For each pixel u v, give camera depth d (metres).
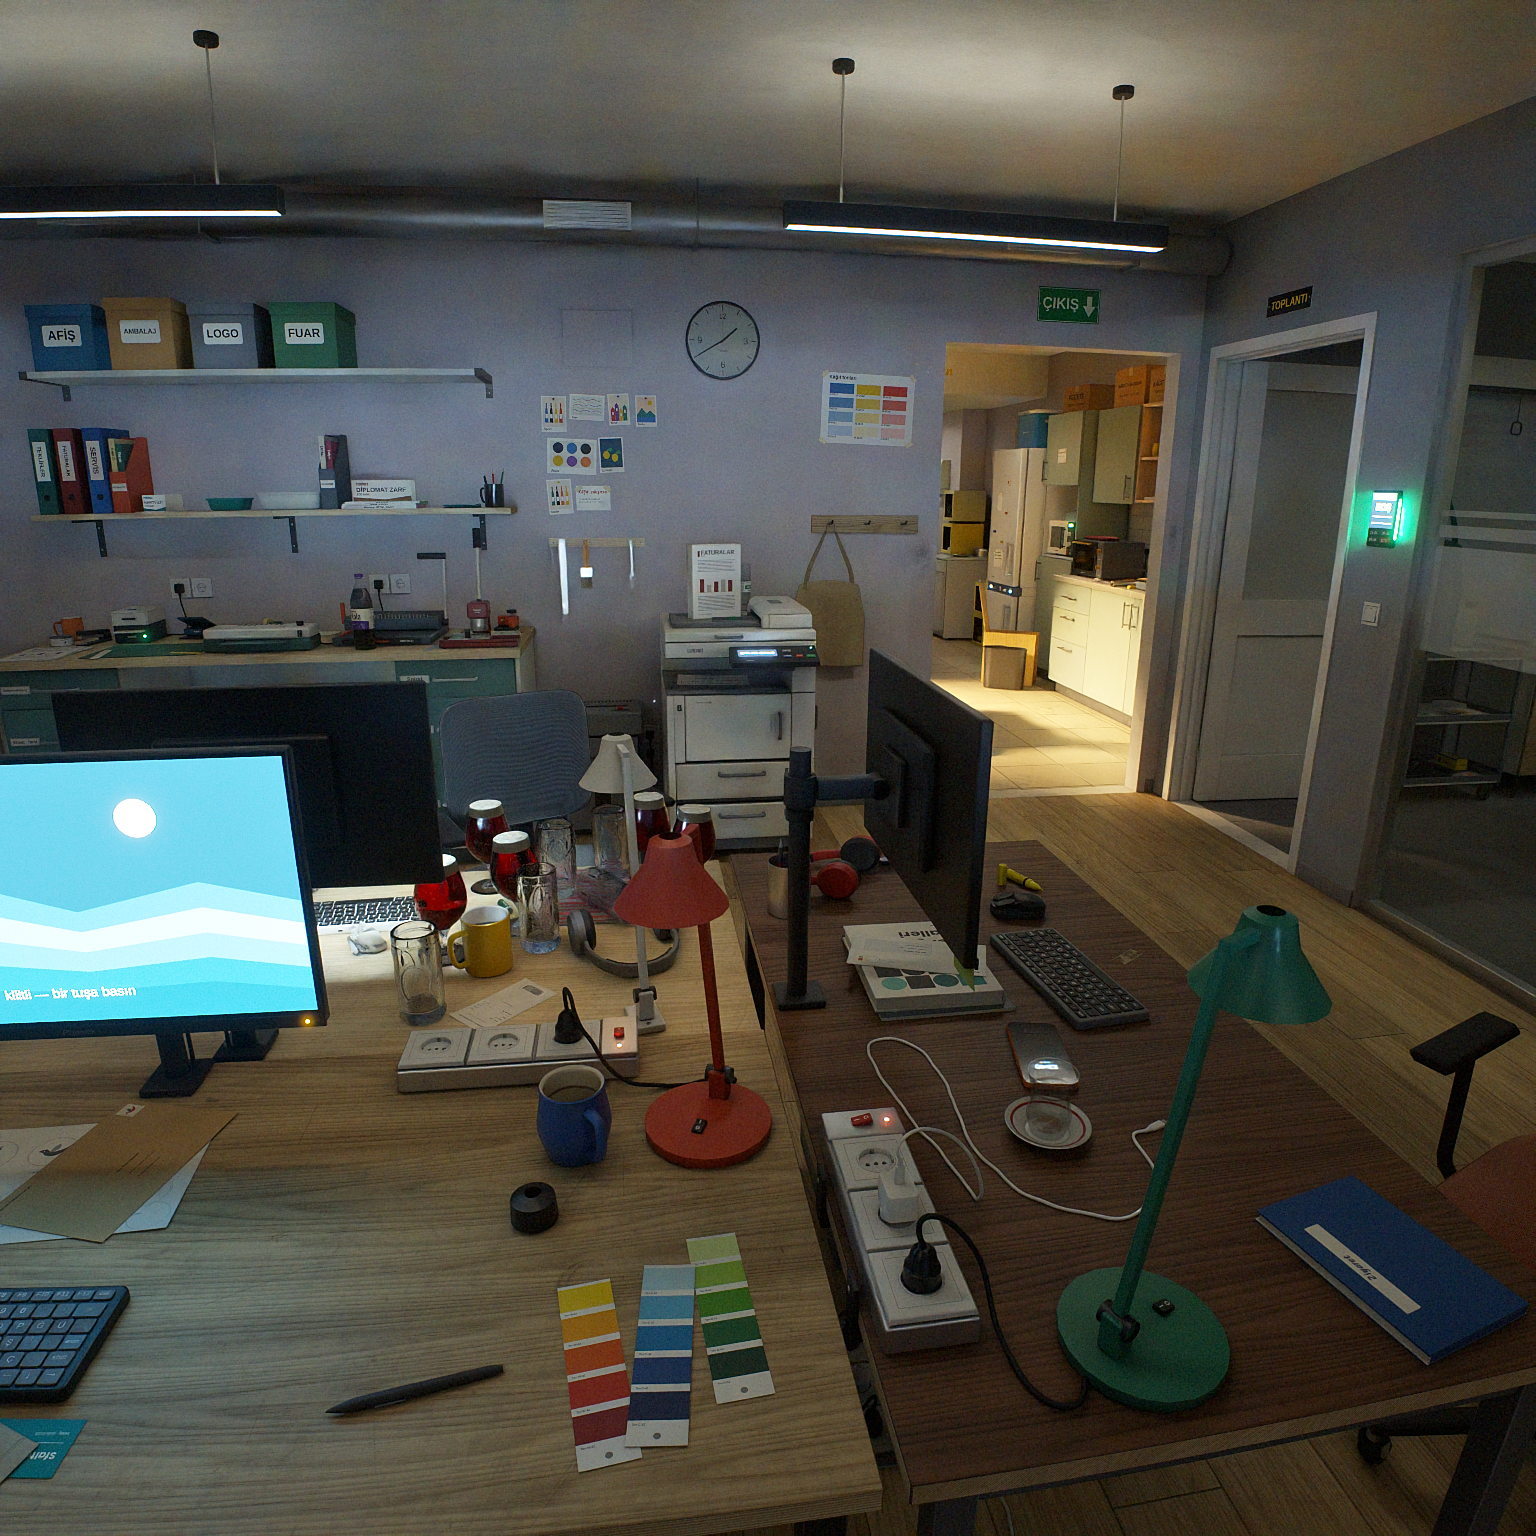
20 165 3.298
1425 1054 1.462
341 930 1.719
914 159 3.452
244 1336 0.861
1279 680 4.695
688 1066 1.306
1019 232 2.814
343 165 3.477
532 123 3.107
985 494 9.881
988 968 1.521
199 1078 1.237
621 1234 1.003
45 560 3.911
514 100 2.912
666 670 4.225
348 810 1.450
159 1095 1.207
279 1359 0.839
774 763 3.880
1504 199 2.759
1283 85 2.686
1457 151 2.911
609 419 4.102
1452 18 2.219
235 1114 1.176
